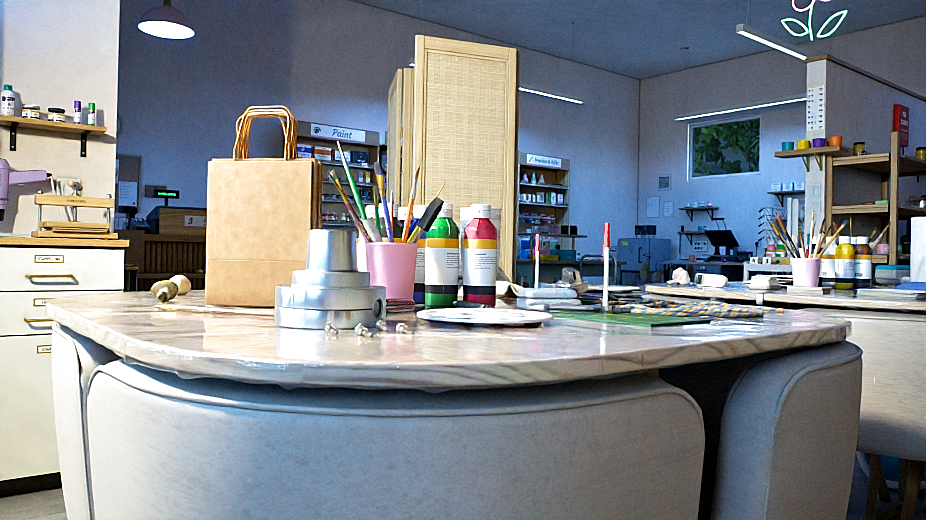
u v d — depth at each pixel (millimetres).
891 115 4911
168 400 578
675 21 7859
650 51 9026
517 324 797
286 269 980
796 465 779
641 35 8385
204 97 6456
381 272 987
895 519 2219
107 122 2777
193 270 4427
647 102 10335
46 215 2648
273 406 532
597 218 9886
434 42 2750
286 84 6958
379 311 774
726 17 7686
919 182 5257
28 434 2248
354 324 738
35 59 2618
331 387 556
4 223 2563
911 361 1490
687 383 1275
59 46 2667
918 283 1983
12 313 2218
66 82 2684
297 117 7036
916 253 2173
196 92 6410
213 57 6503
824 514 843
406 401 538
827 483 838
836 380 835
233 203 994
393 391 551
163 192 4477
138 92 6099
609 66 9782
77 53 2706
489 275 1088
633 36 8430
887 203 4092
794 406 767
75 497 943
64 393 948
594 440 586
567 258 6377
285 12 6942
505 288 1343
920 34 7483
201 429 554
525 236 6878
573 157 9565
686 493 686
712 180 9461
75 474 923
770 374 783
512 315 849
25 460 2243
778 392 762
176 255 4363
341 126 7346
